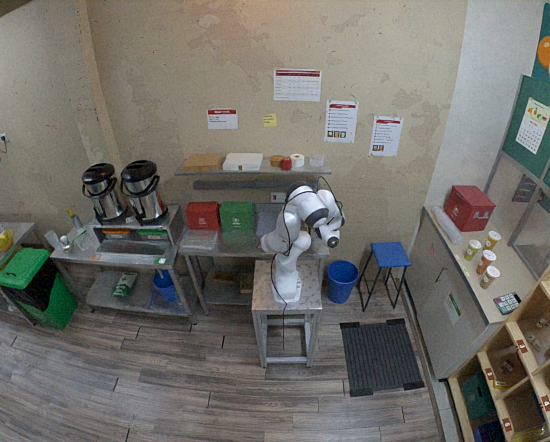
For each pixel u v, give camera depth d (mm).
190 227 2047
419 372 1892
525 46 1292
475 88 1544
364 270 2474
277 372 1979
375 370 1947
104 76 1564
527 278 1462
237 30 1429
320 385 1883
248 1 1319
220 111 1750
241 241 1948
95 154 1810
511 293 1337
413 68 1517
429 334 1963
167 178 2076
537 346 1067
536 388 893
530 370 976
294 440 1554
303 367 2009
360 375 1924
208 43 1475
